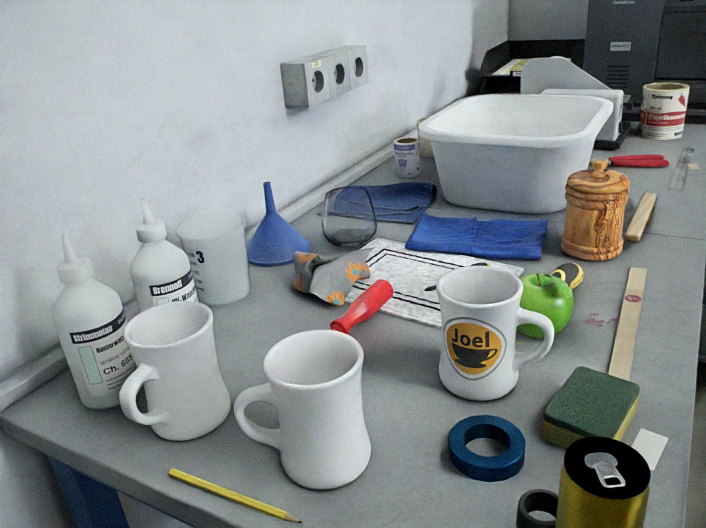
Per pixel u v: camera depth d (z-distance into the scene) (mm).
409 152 1309
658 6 1523
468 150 1072
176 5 835
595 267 889
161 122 843
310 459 533
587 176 894
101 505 751
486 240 982
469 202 1131
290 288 907
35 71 673
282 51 1057
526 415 615
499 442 584
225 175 976
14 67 652
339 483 543
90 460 611
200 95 901
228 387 698
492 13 2011
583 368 626
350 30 1243
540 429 596
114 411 675
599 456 388
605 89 1393
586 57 1655
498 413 621
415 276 900
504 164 1054
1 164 655
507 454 545
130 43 778
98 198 771
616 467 378
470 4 1821
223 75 937
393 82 1449
